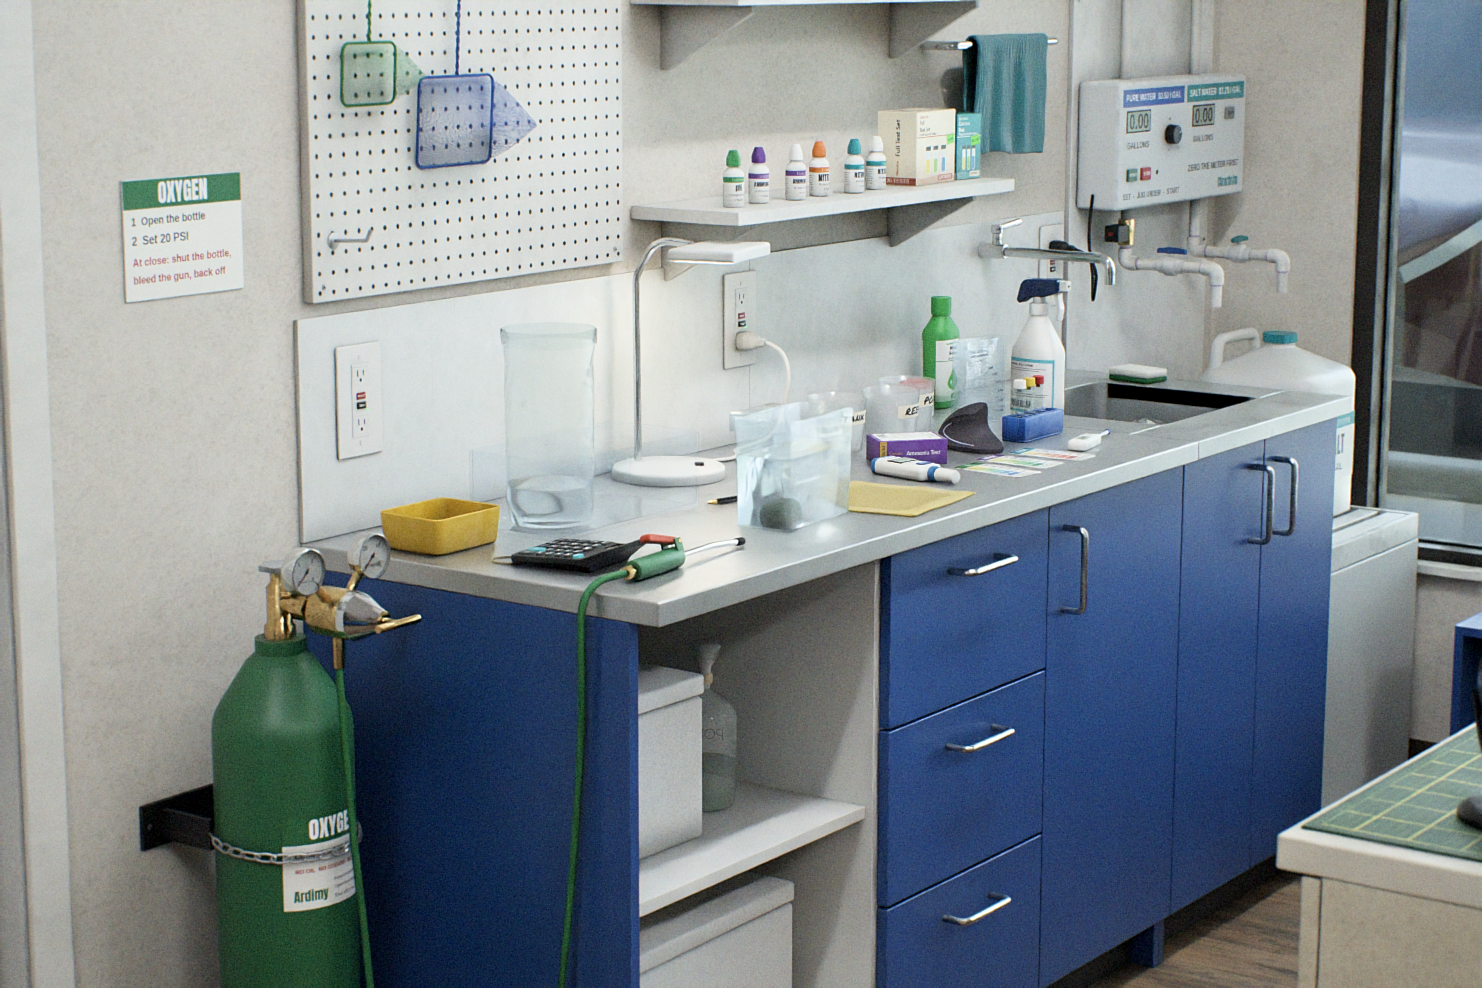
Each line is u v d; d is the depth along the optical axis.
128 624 3.550
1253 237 5.843
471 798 3.669
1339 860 2.502
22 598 3.390
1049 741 4.341
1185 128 5.521
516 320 4.085
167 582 3.596
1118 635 4.489
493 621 3.601
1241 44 5.794
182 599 3.620
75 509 3.458
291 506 3.763
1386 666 5.607
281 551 3.757
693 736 3.799
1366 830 2.537
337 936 3.575
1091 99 5.323
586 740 3.539
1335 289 5.755
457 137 3.923
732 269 4.504
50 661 3.437
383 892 3.790
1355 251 5.731
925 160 4.666
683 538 3.818
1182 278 5.774
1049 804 4.363
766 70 4.533
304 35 3.666
